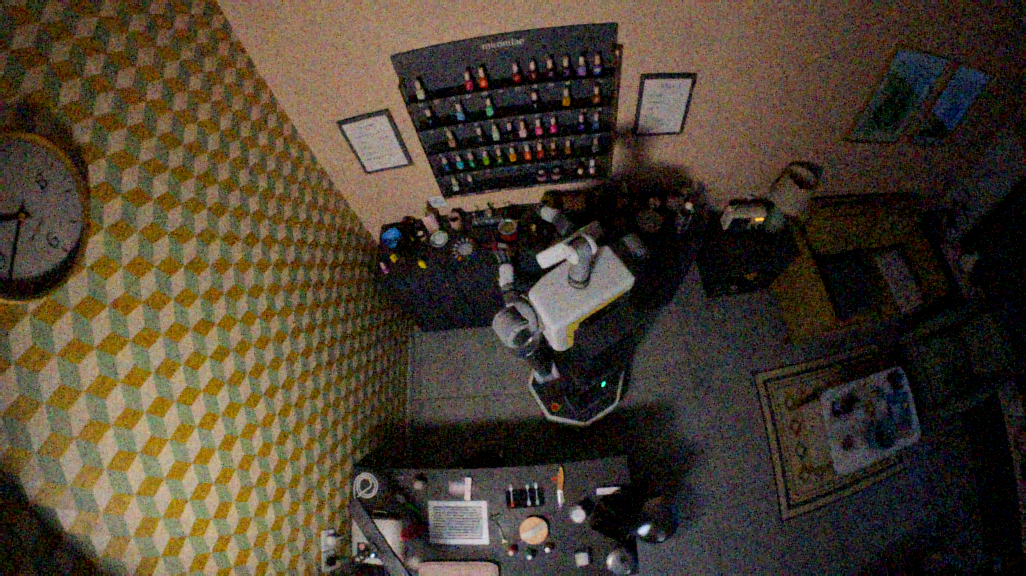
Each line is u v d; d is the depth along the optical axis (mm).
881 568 1310
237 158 1021
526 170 1707
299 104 1271
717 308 2406
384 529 1262
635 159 1689
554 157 1570
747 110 1406
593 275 1128
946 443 1546
